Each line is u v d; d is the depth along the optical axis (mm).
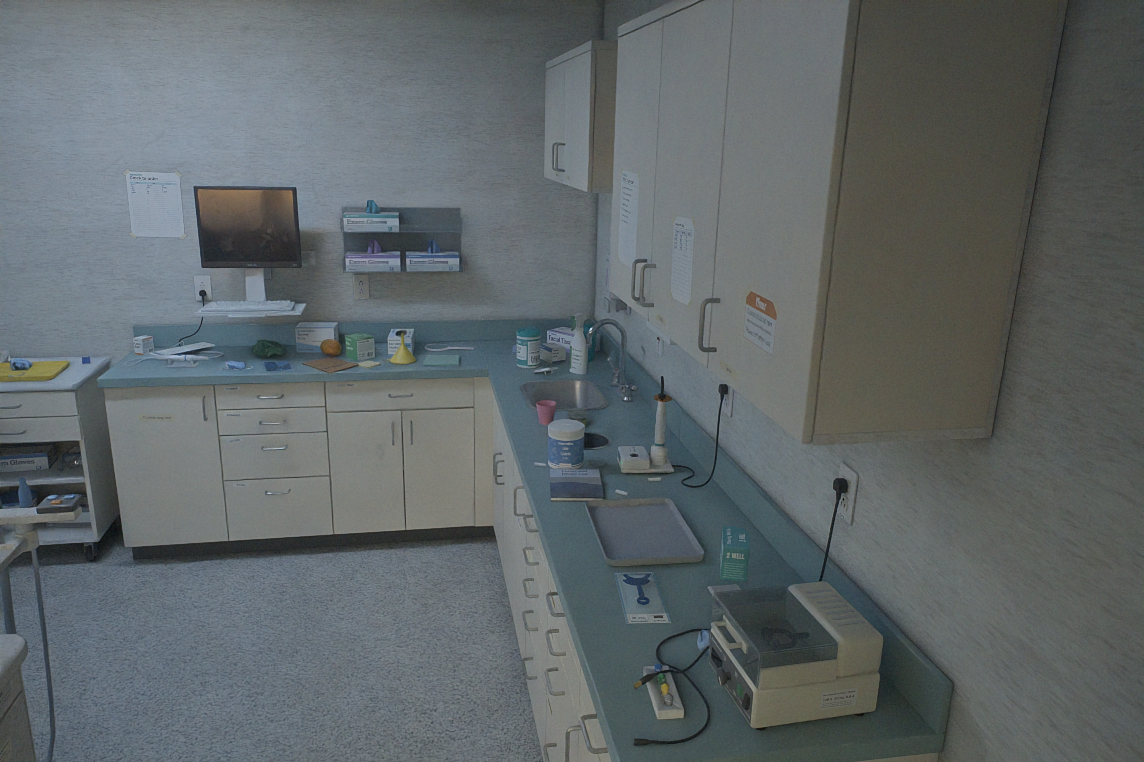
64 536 3657
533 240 4088
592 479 2487
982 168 1206
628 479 2524
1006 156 1207
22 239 3691
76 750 2608
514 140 3942
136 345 3752
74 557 3754
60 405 3456
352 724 2739
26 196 3648
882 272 1223
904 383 1280
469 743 2665
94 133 3627
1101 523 1130
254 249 3647
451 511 3855
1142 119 1050
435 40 3763
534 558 2515
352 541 3903
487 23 3782
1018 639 1292
